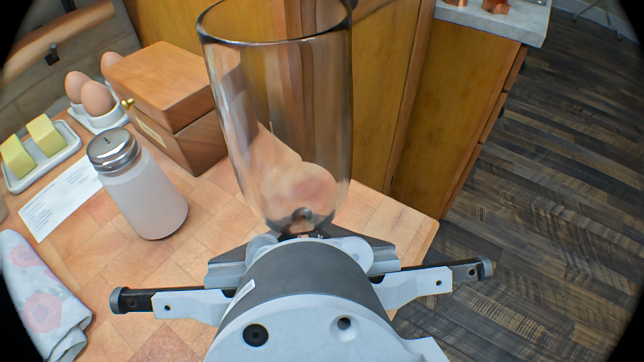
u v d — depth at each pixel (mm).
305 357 65
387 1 485
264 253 114
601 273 1131
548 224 1312
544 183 1479
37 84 392
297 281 78
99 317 227
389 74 645
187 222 292
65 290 227
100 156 203
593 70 2327
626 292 1055
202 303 116
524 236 1276
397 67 671
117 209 303
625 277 1102
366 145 720
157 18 428
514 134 1739
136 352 210
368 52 508
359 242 121
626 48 2774
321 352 65
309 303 66
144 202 241
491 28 660
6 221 288
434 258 1222
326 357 65
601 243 1228
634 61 2564
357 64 492
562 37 2773
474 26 680
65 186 324
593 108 1937
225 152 349
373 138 745
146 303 125
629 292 1052
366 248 122
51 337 189
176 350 213
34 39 325
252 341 64
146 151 242
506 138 1715
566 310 1043
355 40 451
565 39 2744
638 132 1768
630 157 1602
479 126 843
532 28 619
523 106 1934
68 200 310
